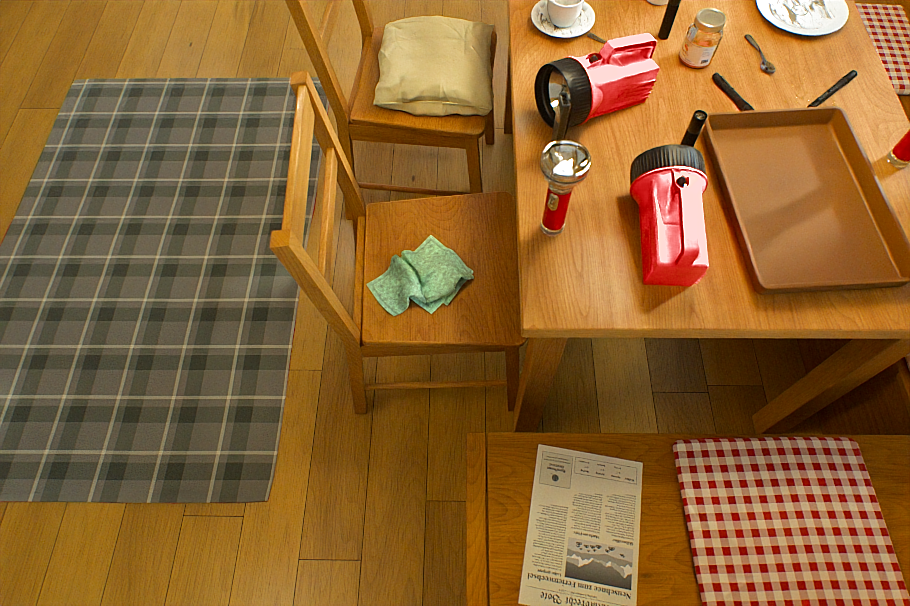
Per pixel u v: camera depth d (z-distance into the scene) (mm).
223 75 2406
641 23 1393
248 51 2469
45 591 1538
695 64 1306
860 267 1076
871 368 1257
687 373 1788
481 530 1175
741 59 1333
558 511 1189
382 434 1716
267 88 2361
